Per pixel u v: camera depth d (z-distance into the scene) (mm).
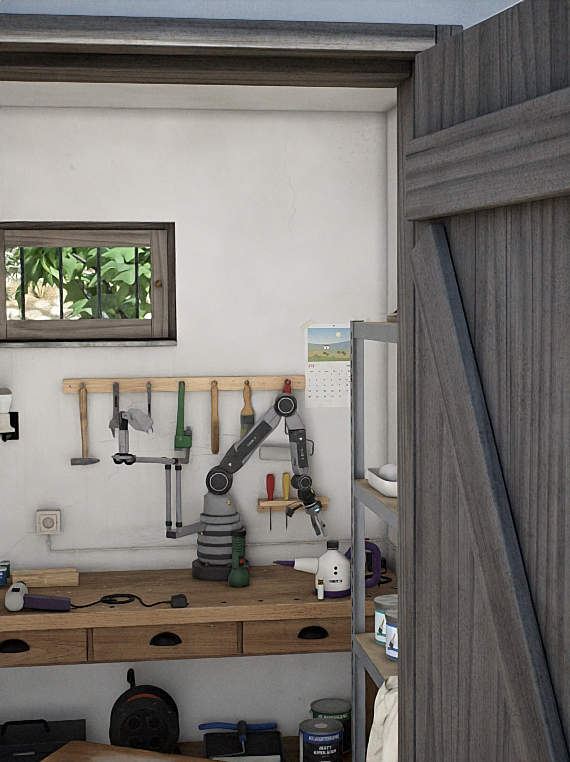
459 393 1085
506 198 990
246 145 4273
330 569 3872
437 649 1187
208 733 4226
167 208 4248
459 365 1083
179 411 4247
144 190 4234
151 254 4290
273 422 4160
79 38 1159
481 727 1097
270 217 4301
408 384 1284
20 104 4106
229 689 4387
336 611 3823
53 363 4227
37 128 4170
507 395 1033
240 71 1223
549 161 922
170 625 3809
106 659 3787
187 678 4363
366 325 2950
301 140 4299
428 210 1139
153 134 4226
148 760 2803
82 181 4202
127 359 4262
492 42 1042
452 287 1113
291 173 4301
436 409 1174
